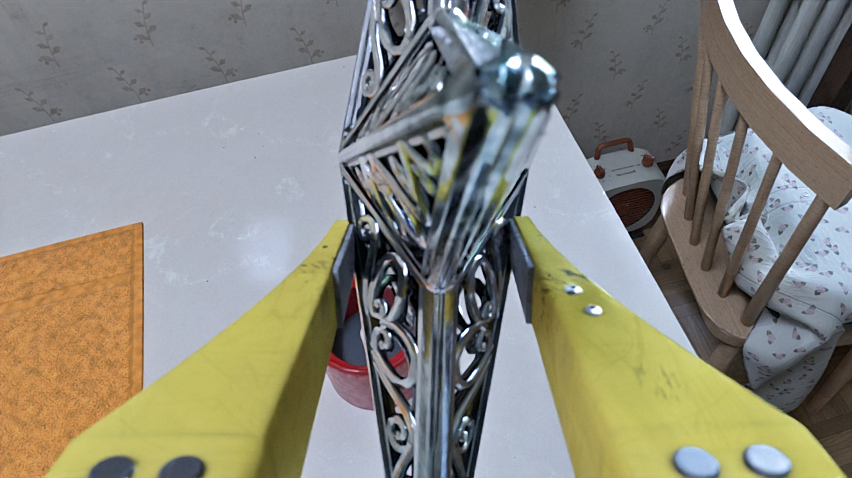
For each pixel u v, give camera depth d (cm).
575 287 9.9
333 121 73.1
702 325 146.7
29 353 57.0
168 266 62.3
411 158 7.1
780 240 93.1
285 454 7.3
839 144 61.4
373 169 10.2
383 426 12.7
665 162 165.6
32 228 66.5
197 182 68.9
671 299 151.3
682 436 6.4
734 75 72.7
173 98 77.6
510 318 56.4
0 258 63.9
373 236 12.9
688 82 143.1
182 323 58.3
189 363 8.0
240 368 7.9
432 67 7.7
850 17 120.6
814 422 131.4
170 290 60.6
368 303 13.1
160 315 59.0
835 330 87.2
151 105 77.1
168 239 64.4
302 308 9.5
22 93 103.2
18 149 74.1
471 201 5.8
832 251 88.7
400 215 10.3
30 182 70.7
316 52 111.8
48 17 94.1
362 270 13.4
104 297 60.1
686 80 142.4
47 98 105.2
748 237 84.2
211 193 67.7
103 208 67.5
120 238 64.3
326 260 11.5
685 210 108.9
